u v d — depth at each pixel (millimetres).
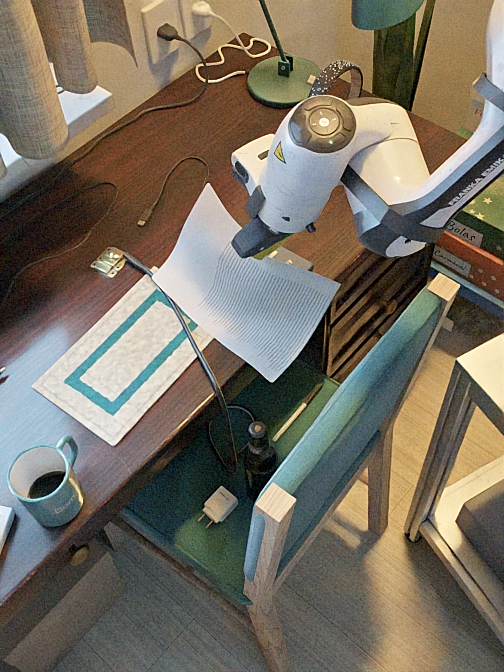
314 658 1642
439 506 1669
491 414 1169
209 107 1557
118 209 1401
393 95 1960
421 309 1031
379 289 1603
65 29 1047
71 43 1064
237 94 1576
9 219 1400
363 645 1652
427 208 807
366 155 846
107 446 1120
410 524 1722
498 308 1793
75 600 1543
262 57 1645
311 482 937
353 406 953
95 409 1153
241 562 1284
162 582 1752
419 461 1895
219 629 1686
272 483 891
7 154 1202
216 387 1160
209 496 1350
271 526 898
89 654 1669
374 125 829
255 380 1488
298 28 1899
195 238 1205
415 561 1752
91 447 1121
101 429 1132
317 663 1636
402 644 1650
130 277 1305
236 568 1280
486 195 1713
